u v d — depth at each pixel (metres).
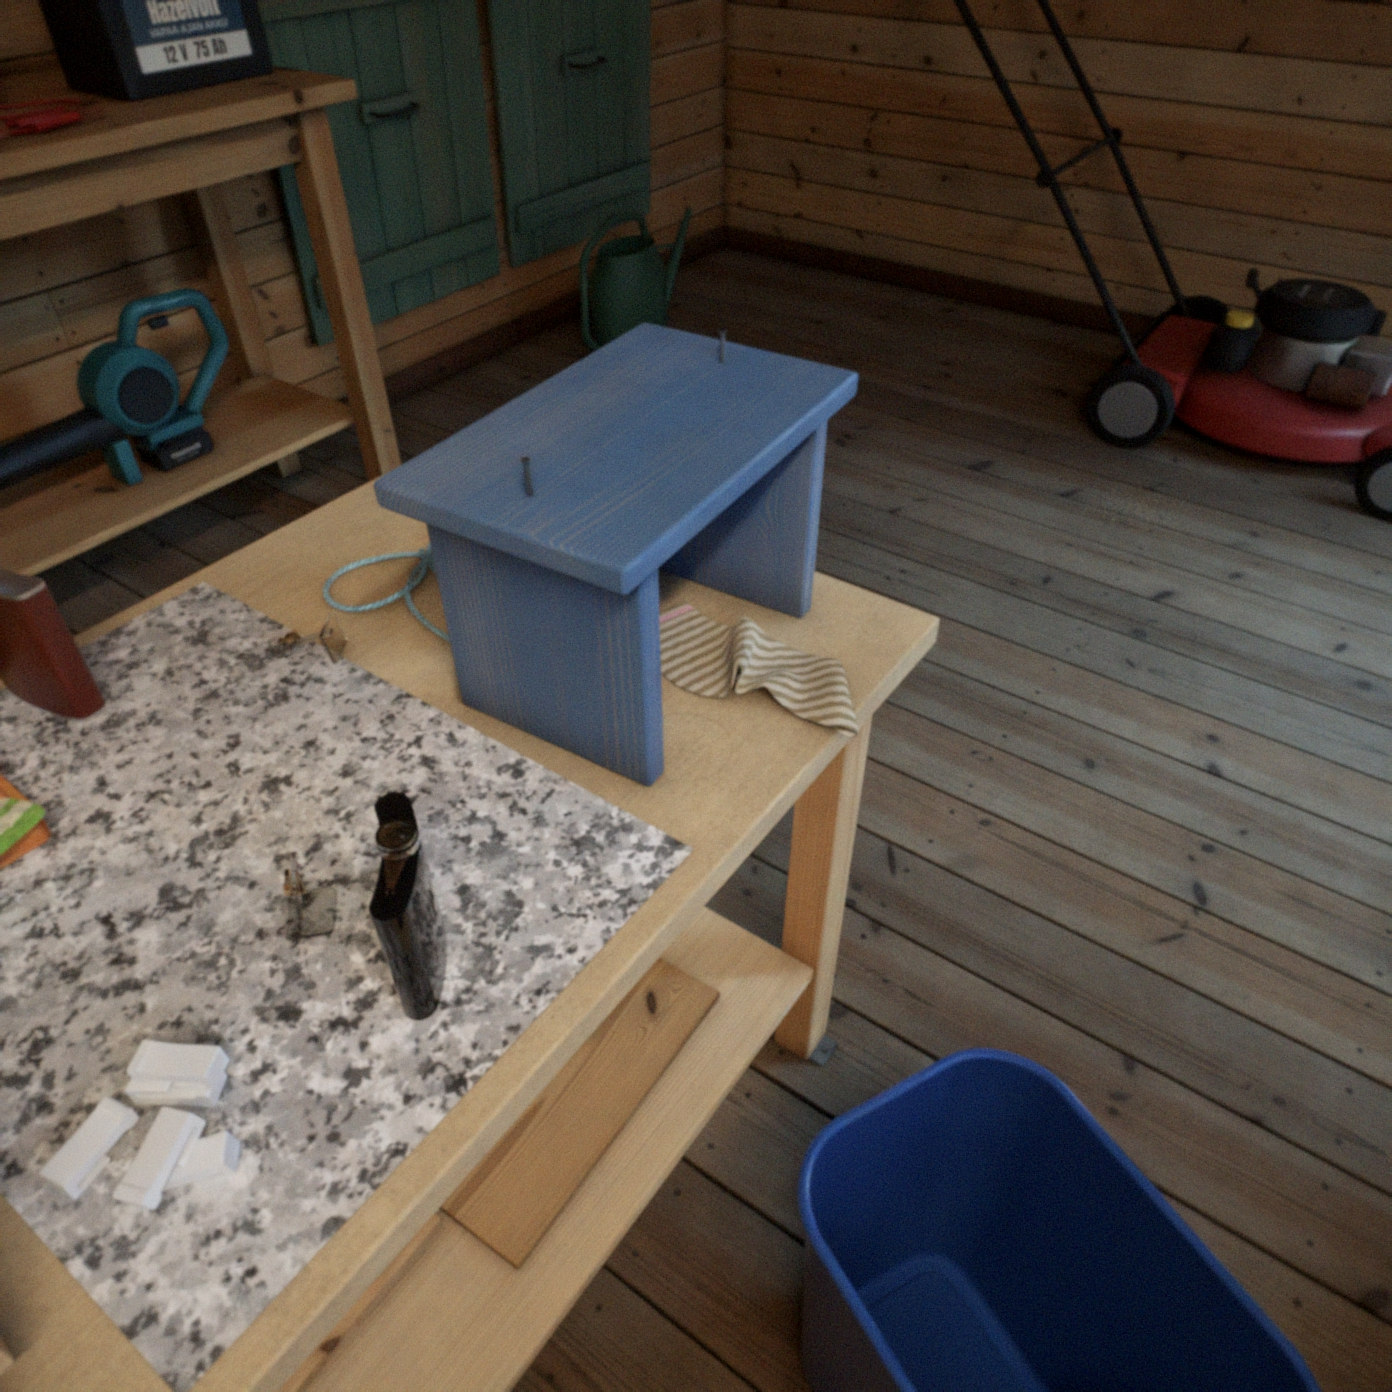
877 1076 1.287
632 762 0.740
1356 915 1.468
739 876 1.527
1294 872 1.528
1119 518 2.283
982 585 2.090
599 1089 1.052
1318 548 2.188
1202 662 1.905
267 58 1.755
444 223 2.628
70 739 0.790
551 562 0.616
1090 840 1.577
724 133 3.460
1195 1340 0.805
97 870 0.692
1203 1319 0.790
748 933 1.210
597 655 0.691
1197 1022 1.341
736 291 3.353
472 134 2.583
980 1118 0.952
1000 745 1.736
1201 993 1.375
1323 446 2.333
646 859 0.697
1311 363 2.362
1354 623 1.990
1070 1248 0.920
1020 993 1.375
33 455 1.746
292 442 2.037
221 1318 0.487
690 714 0.809
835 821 1.008
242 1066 0.584
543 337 3.072
